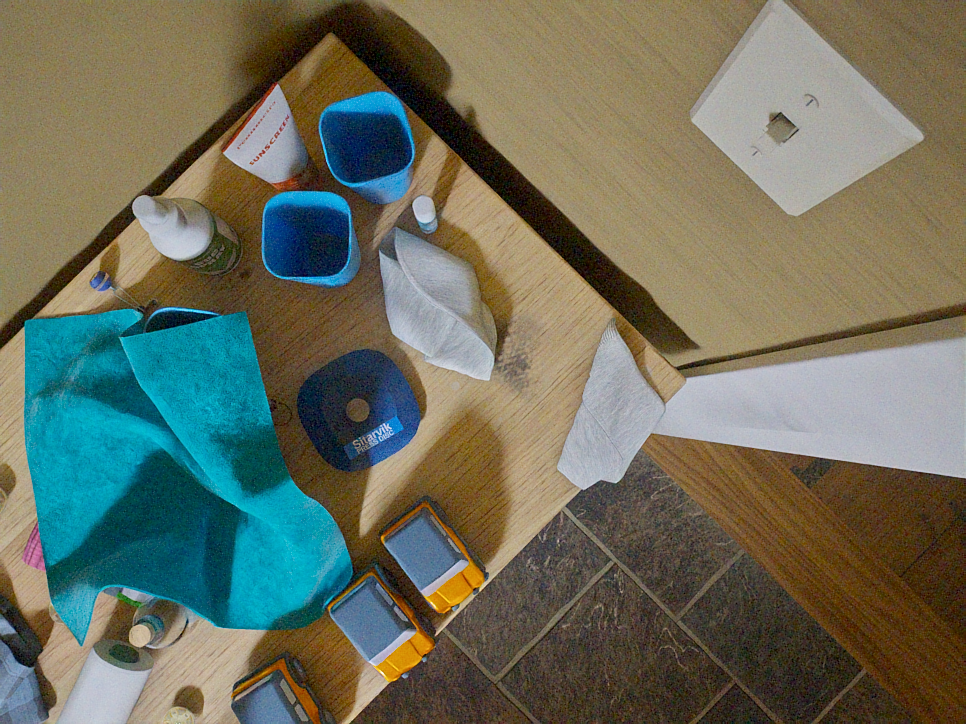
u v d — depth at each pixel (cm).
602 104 46.3
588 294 69.0
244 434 59.3
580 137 53.1
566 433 68.4
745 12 29.9
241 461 58.7
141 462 66.4
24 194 59.3
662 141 44.0
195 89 65.8
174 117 66.5
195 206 60.2
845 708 150.1
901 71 26.1
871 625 150.2
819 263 40.9
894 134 28.0
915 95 26.4
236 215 69.3
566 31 42.6
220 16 60.9
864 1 25.0
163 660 67.4
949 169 28.0
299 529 60.7
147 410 65.0
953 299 34.0
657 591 151.1
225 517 67.7
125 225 73.9
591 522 151.5
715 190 43.6
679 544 151.6
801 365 48.6
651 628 150.6
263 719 62.1
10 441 68.3
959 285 32.9
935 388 37.3
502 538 68.0
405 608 65.0
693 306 62.8
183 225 57.9
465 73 61.4
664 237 55.6
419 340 66.8
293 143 59.9
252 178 69.4
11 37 47.3
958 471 42.8
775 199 38.2
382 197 65.8
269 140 57.4
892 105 27.4
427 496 66.6
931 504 151.8
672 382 68.7
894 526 151.6
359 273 69.0
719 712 150.0
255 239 69.2
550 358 68.7
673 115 40.6
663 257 59.1
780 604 151.0
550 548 151.3
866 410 46.2
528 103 55.8
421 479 68.2
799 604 151.0
